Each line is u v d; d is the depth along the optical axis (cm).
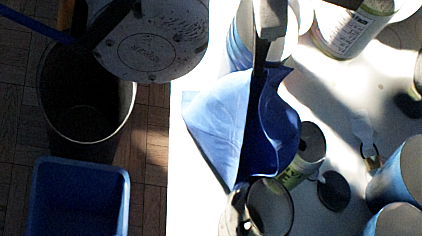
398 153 70.3
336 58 78.8
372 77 87.4
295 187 75.9
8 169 153.4
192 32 33.5
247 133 71.1
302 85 85.8
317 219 77.9
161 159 158.2
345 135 83.2
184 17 32.6
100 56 37.4
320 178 79.5
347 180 80.5
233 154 71.3
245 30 77.6
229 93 69.2
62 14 155.9
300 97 84.9
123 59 37.2
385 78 87.5
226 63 74.5
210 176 78.9
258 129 69.3
